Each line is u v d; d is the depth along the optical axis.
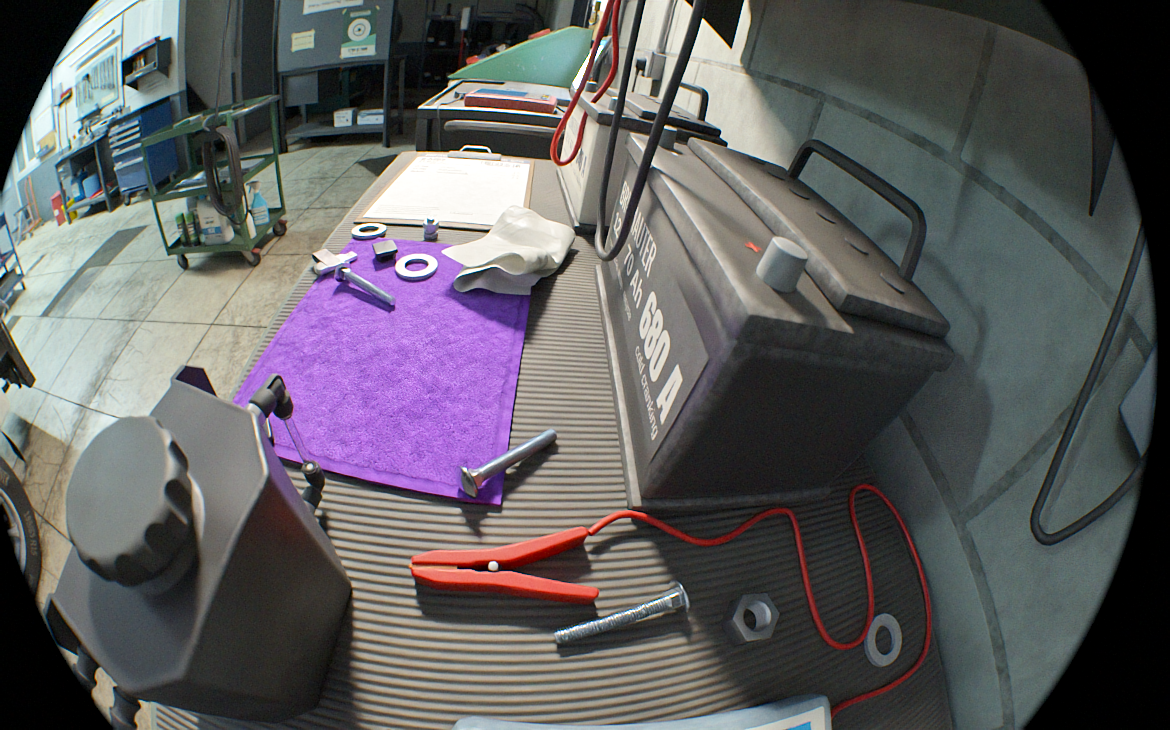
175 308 1.343
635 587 0.209
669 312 0.223
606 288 0.390
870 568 0.223
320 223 2.070
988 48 0.121
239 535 0.084
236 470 0.099
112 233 1.725
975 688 0.105
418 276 0.376
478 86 1.114
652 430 0.231
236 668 0.067
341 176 2.642
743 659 0.176
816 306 0.152
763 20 0.456
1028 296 0.152
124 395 0.931
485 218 0.494
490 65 1.183
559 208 0.564
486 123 0.694
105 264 1.446
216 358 1.217
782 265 0.148
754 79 0.517
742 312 0.141
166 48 1.462
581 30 1.117
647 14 0.998
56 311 1.005
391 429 0.254
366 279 0.367
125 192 1.968
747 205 0.235
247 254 1.603
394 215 0.471
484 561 0.192
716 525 0.246
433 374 0.297
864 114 0.312
